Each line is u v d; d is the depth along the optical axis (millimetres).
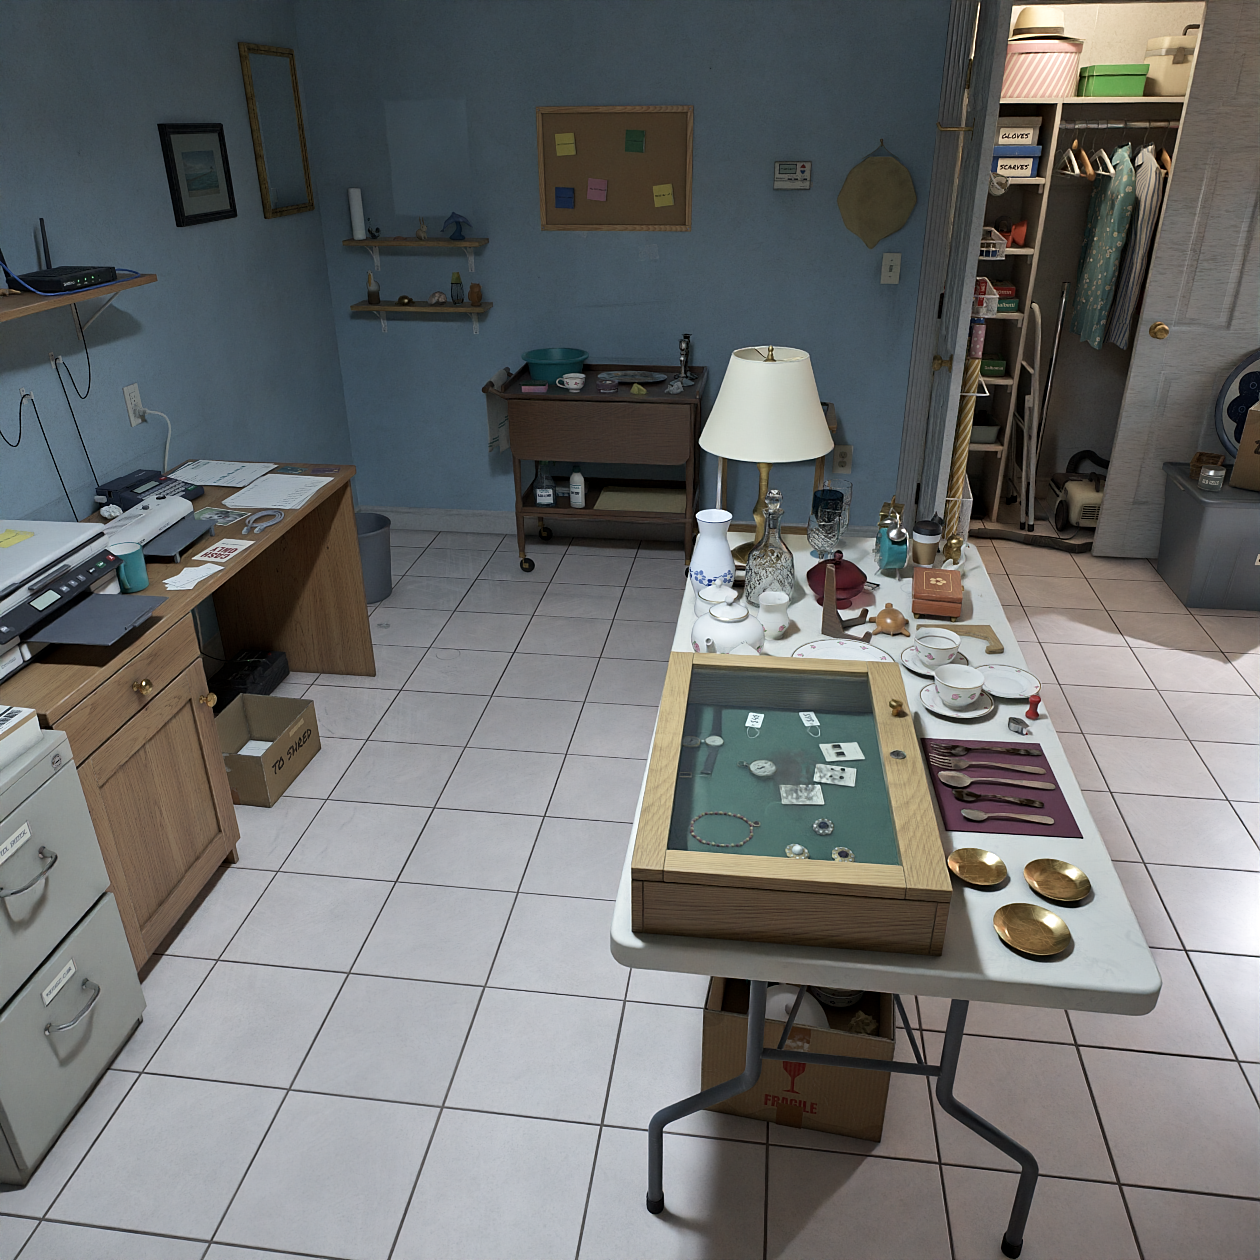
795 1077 1886
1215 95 3628
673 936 1357
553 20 3799
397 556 4494
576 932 2414
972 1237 1753
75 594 2112
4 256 2518
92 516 2809
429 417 4545
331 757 3082
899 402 4244
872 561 2493
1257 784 2930
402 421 4570
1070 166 4324
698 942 1347
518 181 4062
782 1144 1914
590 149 3966
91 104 2802
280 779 2890
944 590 2188
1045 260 4662
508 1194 1828
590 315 4255
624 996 2239
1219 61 3583
